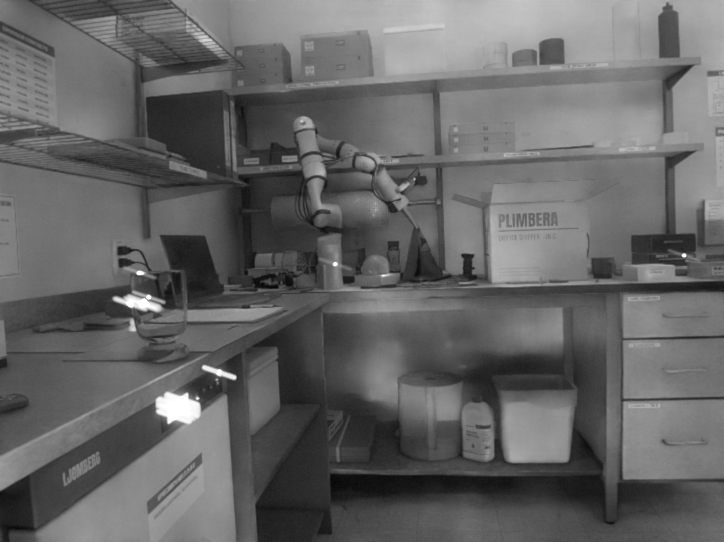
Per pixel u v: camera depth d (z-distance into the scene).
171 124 1.801
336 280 2.097
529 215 2.055
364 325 2.767
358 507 2.198
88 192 1.586
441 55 2.355
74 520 0.639
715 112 2.493
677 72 2.356
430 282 2.160
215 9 2.583
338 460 2.231
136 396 0.681
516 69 2.296
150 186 1.866
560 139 2.594
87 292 1.534
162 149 1.444
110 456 0.720
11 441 0.498
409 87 2.496
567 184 1.923
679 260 2.209
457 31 2.626
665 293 1.880
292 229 2.635
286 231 2.791
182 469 0.924
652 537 1.862
